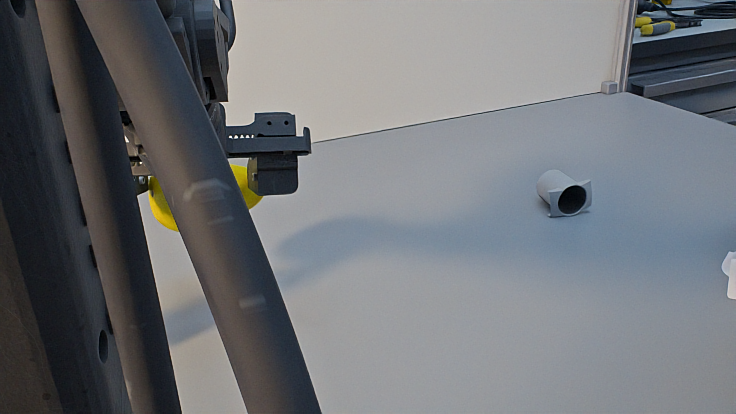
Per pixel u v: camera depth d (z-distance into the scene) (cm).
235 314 6.5
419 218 71.6
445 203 74.8
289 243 67.4
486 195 76.4
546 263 62.2
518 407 45.1
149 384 9.7
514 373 48.3
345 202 75.9
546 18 102.9
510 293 57.8
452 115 102.4
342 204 75.5
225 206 6.5
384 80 95.4
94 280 11.9
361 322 54.6
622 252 63.6
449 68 99.1
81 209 11.4
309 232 69.5
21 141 9.6
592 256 63.1
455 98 101.5
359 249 65.8
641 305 55.5
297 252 65.7
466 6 96.4
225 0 38.1
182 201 6.5
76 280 11.0
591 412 44.4
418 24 94.3
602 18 107.4
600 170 82.0
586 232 67.5
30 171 9.8
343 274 61.6
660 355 49.6
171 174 6.5
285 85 89.6
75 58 8.1
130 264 9.0
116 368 12.8
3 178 9.6
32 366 10.9
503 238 66.9
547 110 104.6
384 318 55.0
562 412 44.5
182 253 66.2
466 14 96.9
